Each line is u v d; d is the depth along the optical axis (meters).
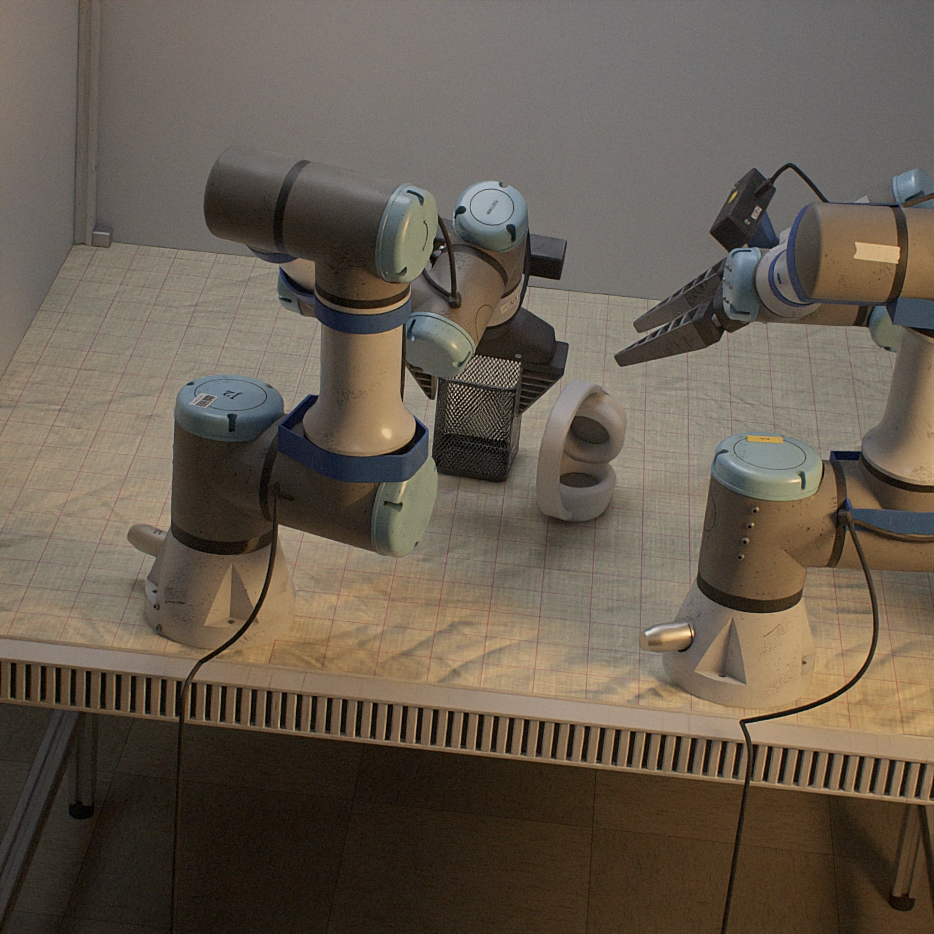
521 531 2.449
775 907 3.237
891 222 2.043
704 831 3.370
